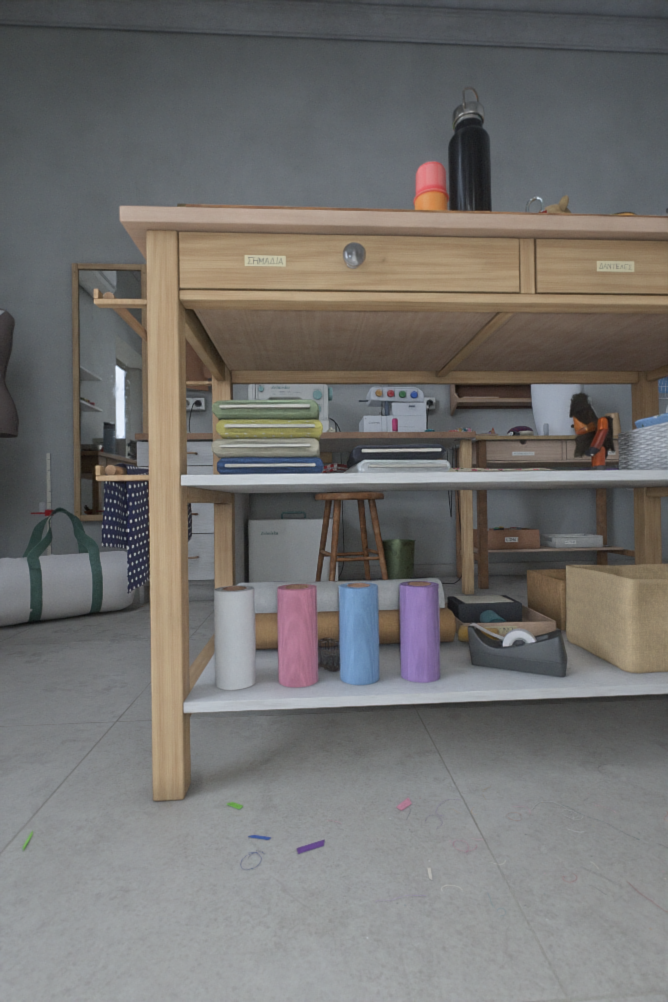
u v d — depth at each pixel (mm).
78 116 2731
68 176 2725
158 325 722
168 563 720
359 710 1021
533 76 2895
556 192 2897
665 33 2900
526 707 1024
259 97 2794
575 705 1030
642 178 2931
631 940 480
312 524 2527
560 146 2901
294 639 773
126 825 664
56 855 609
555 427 2518
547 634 848
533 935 488
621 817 666
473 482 776
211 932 496
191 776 782
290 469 770
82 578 1882
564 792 725
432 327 914
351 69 2829
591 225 744
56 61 2727
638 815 669
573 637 980
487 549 2413
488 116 2876
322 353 1063
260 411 767
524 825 652
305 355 1076
